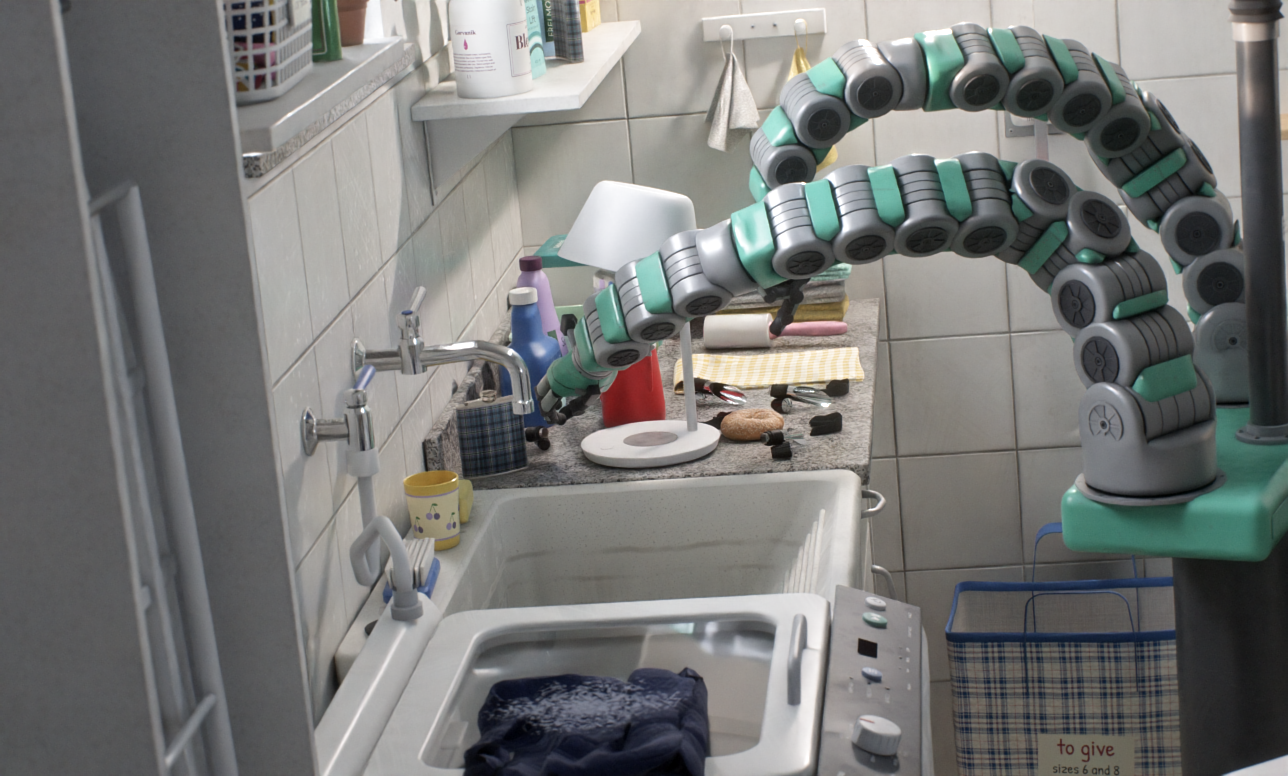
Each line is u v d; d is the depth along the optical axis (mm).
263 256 2804
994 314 4431
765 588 3514
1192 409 3308
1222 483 3308
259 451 2116
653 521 3514
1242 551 3251
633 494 3508
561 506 3522
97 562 1740
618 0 4369
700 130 4407
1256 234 3410
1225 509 3248
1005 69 3457
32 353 1710
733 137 4357
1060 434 4469
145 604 2014
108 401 1715
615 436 3679
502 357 3169
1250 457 3409
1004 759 4276
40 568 1745
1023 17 4310
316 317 3017
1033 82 3464
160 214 2077
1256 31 3344
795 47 4358
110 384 1721
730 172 4418
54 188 1682
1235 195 4344
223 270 2083
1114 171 3613
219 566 2143
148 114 2059
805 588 3189
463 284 3924
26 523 1739
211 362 2102
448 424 3634
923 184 3278
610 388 3761
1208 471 3297
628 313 3370
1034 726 4250
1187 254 3632
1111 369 3281
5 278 1700
